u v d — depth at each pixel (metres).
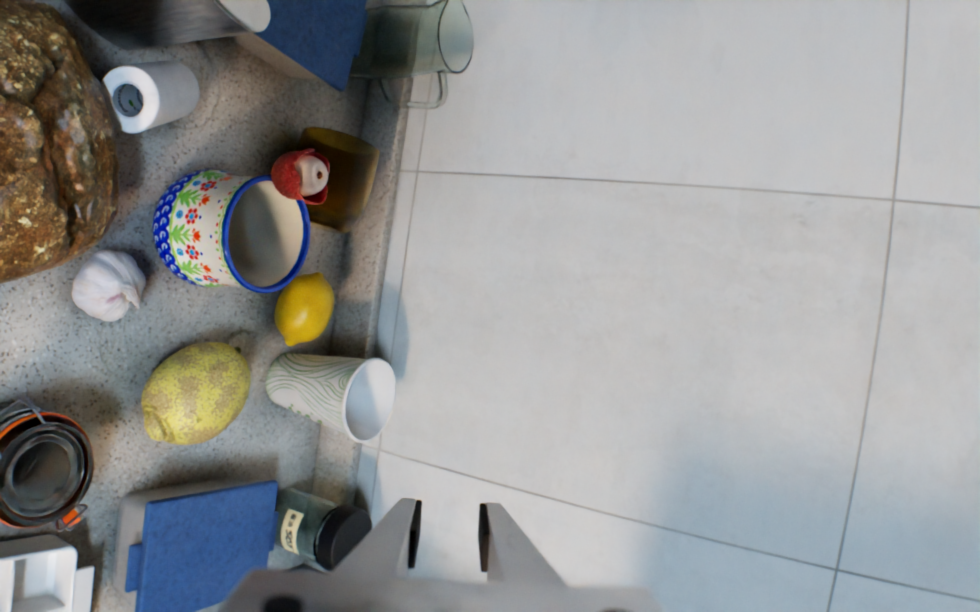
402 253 0.708
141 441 0.522
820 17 0.531
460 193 0.680
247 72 0.571
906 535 0.480
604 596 0.106
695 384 0.563
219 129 0.554
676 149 0.582
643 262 0.590
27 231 0.353
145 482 0.529
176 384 0.486
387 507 0.698
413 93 0.714
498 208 0.659
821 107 0.528
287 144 0.627
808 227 0.529
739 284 0.552
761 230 0.546
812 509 0.514
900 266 0.495
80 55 0.379
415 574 0.678
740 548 0.537
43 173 0.346
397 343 0.704
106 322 0.483
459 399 0.666
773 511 0.527
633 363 0.589
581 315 0.614
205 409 0.490
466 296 0.669
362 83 0.712
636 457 0.582
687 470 0.561
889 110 0.504
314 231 0.678
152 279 0.515
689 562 0.555
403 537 0.175
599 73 0.619
